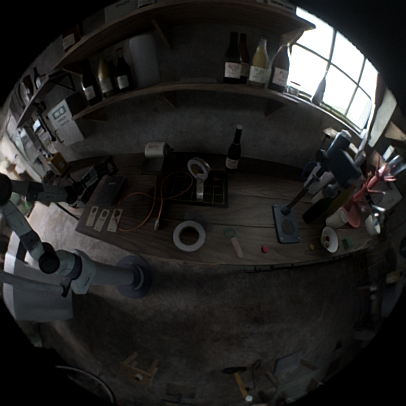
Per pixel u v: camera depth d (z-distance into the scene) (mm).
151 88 294
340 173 201
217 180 634
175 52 288
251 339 708
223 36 209
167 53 290
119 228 496
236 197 589
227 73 271
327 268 1003
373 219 405
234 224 515
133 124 629
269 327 759
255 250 452
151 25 128
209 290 1038
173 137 713
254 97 447
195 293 1022
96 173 505
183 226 485
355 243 396
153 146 638
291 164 747
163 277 1102
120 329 723
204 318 879
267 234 486
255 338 709
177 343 713
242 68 295
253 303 936
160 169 691
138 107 534
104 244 1253
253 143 681
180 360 588
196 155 766
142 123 627
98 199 577
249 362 533
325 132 347
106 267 658
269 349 596
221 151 771
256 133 620
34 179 1260
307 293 893
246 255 443
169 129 665
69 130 466
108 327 704
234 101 487
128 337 684
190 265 1177
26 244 153
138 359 531
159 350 644
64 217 1428
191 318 878
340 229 463
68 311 617
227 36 207
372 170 454
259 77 250
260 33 159
